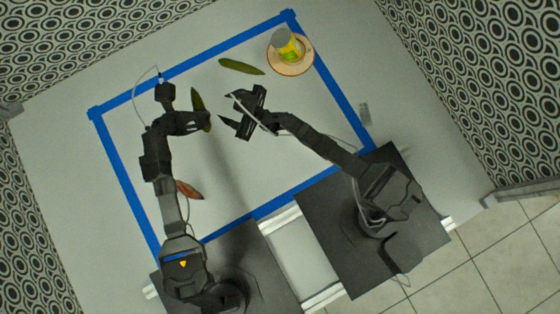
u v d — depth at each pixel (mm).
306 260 1266
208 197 1309
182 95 1382
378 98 1376
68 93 1387
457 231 2048
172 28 1436
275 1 1456
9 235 1075
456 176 1319
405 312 1967
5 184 1178
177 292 801
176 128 951
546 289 1980
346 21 1438
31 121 1366
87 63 1388
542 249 2023
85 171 1328
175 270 819
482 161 1311
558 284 1984
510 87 1001
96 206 1304
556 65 821
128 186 1317
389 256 1179
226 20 1441
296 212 1265
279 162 1332
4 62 1152
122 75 1399
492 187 1311
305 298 1242
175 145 1345
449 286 1991
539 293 1976
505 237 2039
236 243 1233
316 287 1249
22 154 1342
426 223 1242
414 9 1237
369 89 1383
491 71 1042
